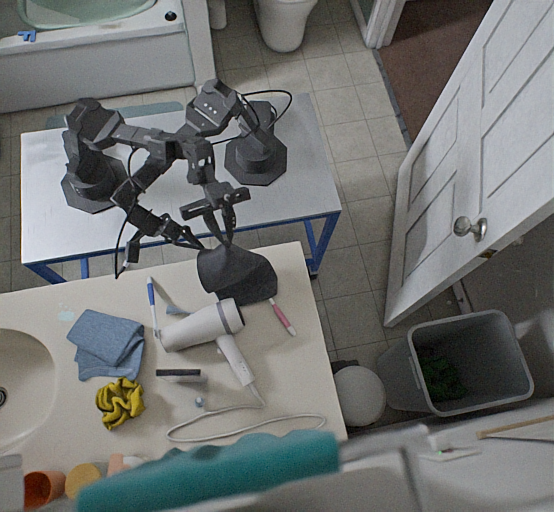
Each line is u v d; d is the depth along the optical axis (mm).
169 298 1155
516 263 1584
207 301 1154
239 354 1071
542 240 1434
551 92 926
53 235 1363
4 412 1186
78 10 2393
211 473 387
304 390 1081
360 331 1980
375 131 2352
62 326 1125
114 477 432
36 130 2318
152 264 2073
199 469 391
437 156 1645
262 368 1097
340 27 2602
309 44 2552
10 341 1213
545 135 918
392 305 1886
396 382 1678
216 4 2455
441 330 1590
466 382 1761
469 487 514
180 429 1045
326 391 1081
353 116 2383
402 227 1962
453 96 1585
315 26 2601
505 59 1191
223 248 996
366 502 548
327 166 1464
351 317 2001
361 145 2320
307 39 2565
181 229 1005
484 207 1166
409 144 2323
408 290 1690
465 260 1204
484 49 1373
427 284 1482
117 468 829
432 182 1639
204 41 2080
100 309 1142
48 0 2323
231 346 1066
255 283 1151
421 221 1718
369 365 1929
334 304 2021
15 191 2193
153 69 2241
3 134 2306
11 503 604
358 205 2198
